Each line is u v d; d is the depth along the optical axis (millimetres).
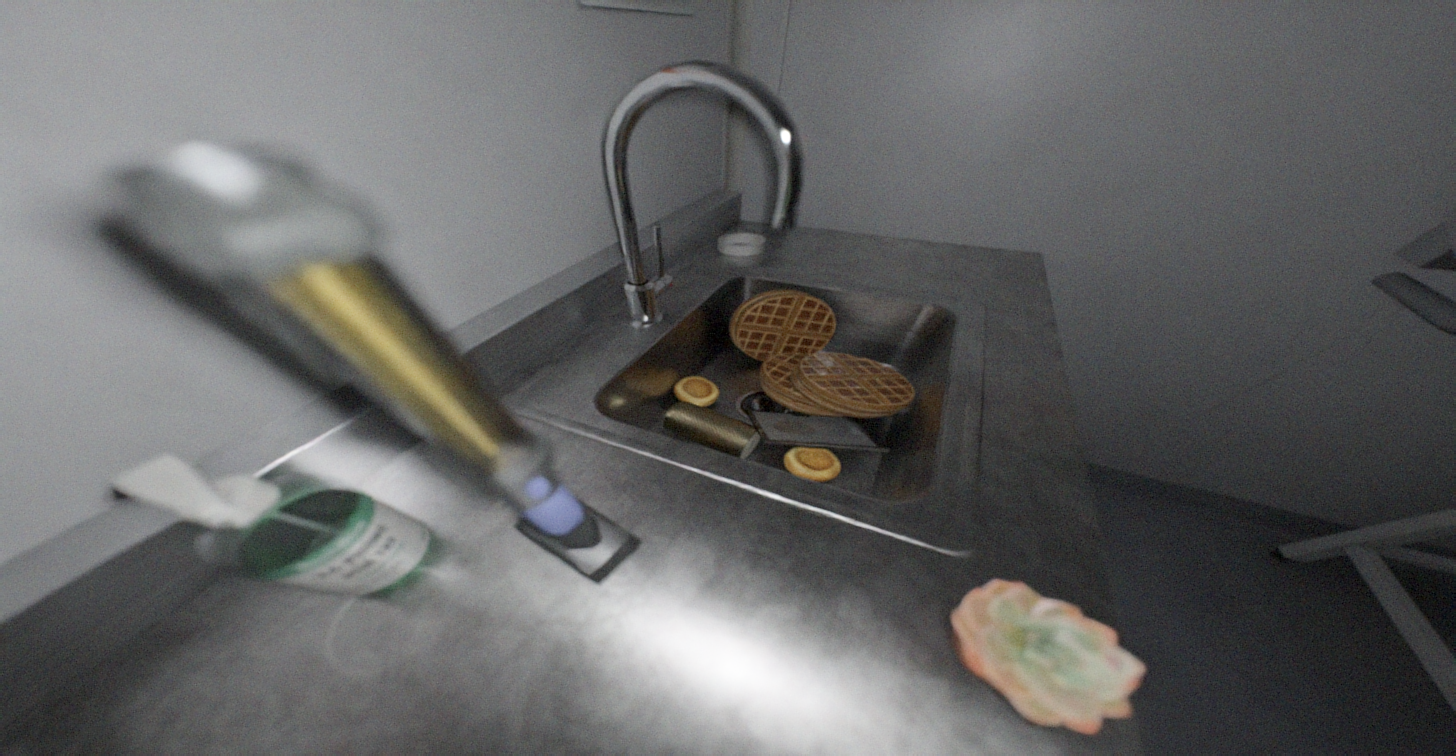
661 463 408
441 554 338
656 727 248
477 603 307
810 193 934
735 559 329
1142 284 822
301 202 93
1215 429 1006
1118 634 282
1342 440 910
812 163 882
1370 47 519
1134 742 238
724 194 912
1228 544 1145
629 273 544
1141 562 1111
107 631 280
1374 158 586
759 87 323
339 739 247
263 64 281
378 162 360
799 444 529
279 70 288
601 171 603
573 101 512
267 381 354
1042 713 209
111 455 292
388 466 412
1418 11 488
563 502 267
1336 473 975
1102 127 668
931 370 596
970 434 424
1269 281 741
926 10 641
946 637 283
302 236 94
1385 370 779
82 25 220
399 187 382
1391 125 559
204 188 85
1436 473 889
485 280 505
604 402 511
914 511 357
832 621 292
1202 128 627
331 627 296
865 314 703
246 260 90
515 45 423
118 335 273
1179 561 1111
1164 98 618
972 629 242
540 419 457
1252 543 1146
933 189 832
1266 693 884
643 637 287
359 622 299
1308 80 556
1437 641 811
